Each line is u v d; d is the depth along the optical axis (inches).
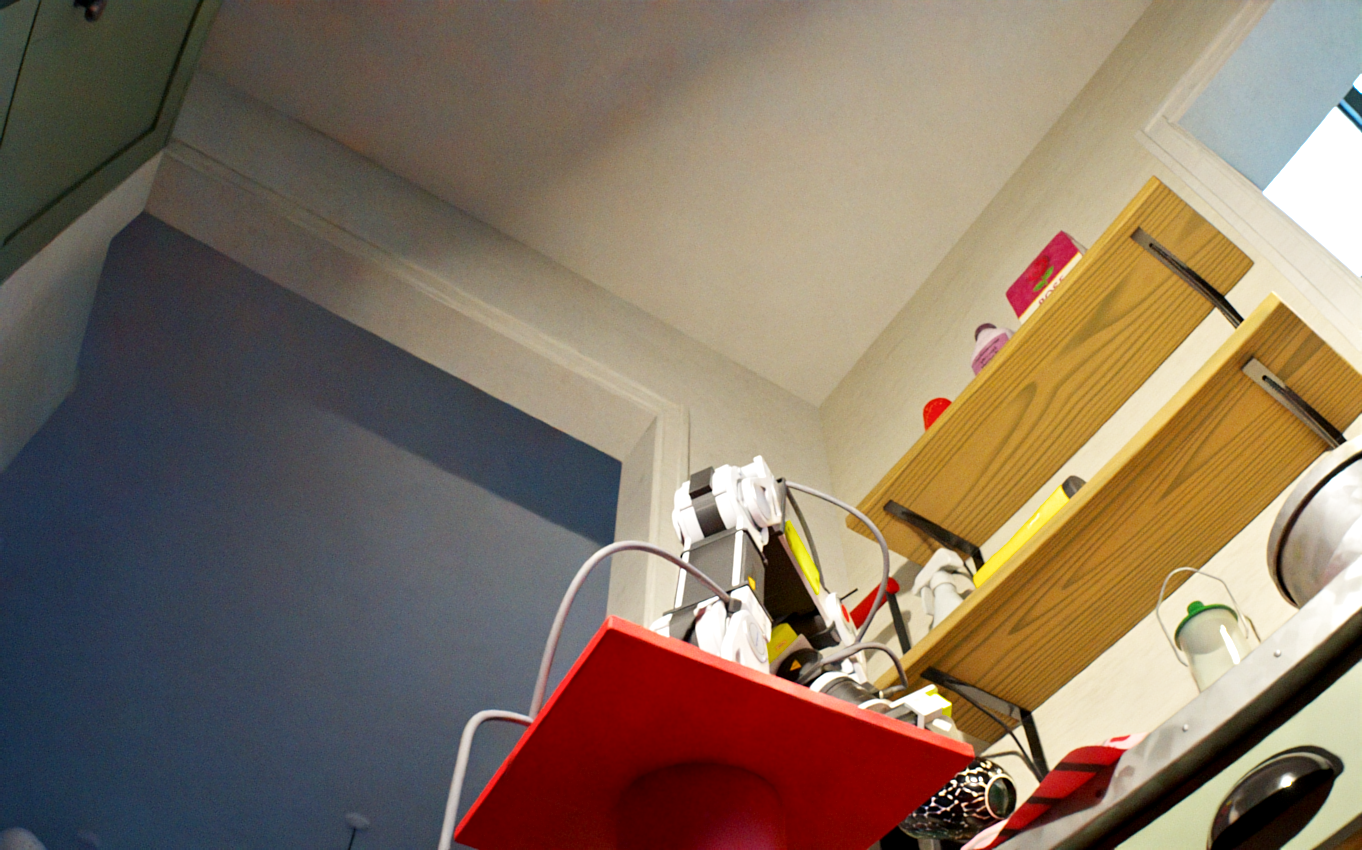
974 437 53.78
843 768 22.90
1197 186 53.73
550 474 93.02
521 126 74.91
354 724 114.30
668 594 57.11
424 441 91.14
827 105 73.81
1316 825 18.53
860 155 75.94
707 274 81.68
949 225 78.99
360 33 70.76
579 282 80.72
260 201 62.65
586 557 98.63
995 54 71.29
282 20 70.02
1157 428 38.25
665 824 21.49
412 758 117.61
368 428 90.42
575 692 21.43
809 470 79.03
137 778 124.07
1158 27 66.14
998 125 74.32
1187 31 62.50
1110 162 64.54
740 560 31.74
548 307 74.87
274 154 68.77
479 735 114.60
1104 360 51.02
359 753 117.51
